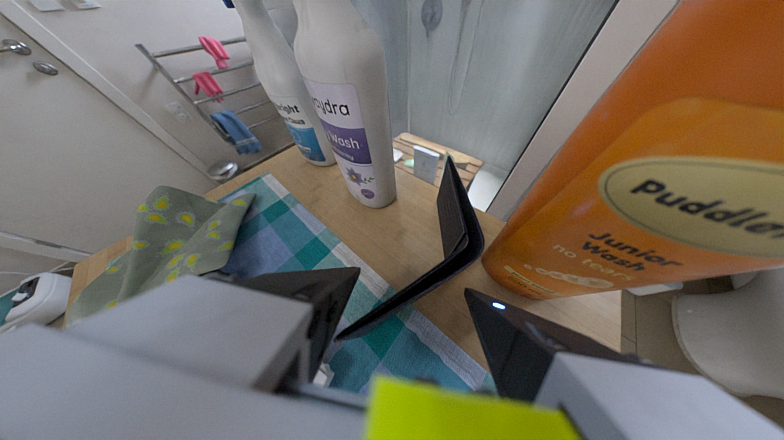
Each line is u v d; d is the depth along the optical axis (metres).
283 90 0.196
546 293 0.125
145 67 0.888
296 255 0.192
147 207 0.180
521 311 0.077
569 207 0.074
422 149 0.581
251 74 1.236
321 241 0.202
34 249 0.865
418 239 0.197
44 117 0.745
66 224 0.918
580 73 0.141
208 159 1.275
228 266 0.187
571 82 0.148
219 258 0.160
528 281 0.126
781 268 0.501
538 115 0.869
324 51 0.100
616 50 0.122
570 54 0.672
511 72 0.831
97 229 1.012
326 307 0.061
